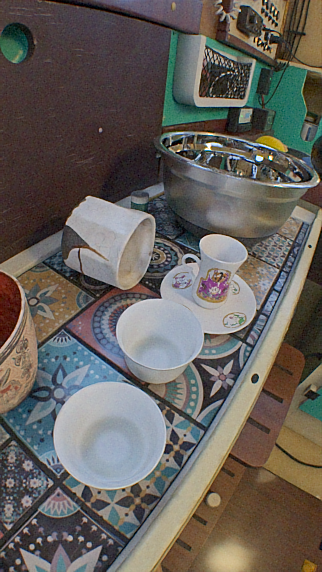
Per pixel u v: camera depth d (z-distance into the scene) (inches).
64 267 12.51
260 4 17.96
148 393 8.48
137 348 9.26
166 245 14.45
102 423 7.25
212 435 7.08
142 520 5.69
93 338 9.80
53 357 9.04
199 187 11.47
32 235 13.10
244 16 16.13
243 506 30.16
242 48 19.05
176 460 6.93
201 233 13.54
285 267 14.07
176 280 12.02
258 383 8.29
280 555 25.12
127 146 15.42
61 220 14.31
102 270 10.20
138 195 14.44
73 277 12.05
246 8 15.64
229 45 18.36
